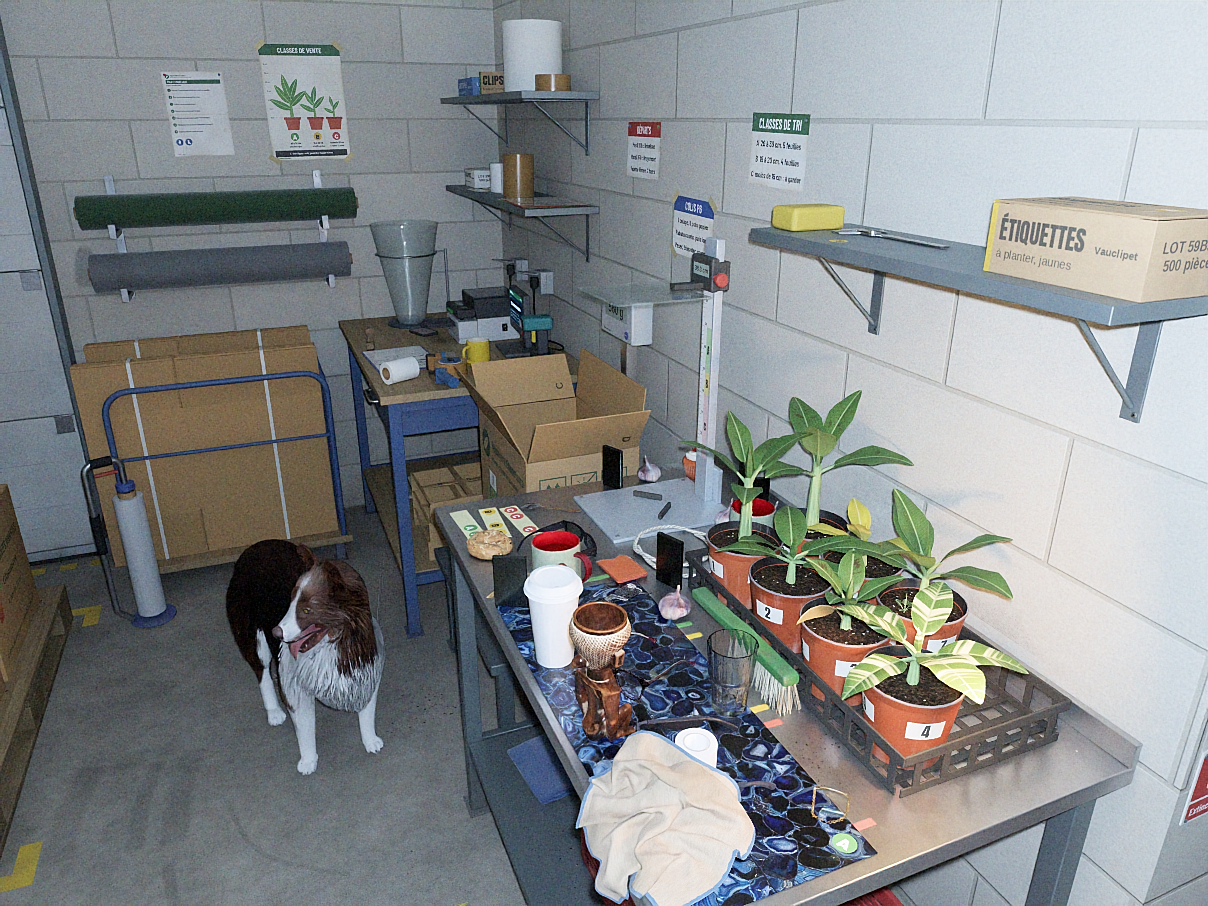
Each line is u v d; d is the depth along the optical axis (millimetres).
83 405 2904
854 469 1675
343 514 3347
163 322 3340
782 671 1247
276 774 2306
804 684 1321
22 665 2521
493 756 2066
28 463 3237
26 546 3331
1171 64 1005
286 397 3162
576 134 2781
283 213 3242
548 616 1317
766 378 1926
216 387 3054
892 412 1550
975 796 1106
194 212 3119
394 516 3311
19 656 2564
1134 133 1059
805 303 1750
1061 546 1247
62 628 2878
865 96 1500
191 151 3181
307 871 2007
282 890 1957
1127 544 1147
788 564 1468
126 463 3020
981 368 1342
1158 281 899
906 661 1127
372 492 3522
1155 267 890
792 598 1342
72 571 3335
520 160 2922
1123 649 1173
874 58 1466
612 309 2381
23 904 1912
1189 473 1054
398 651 2845
